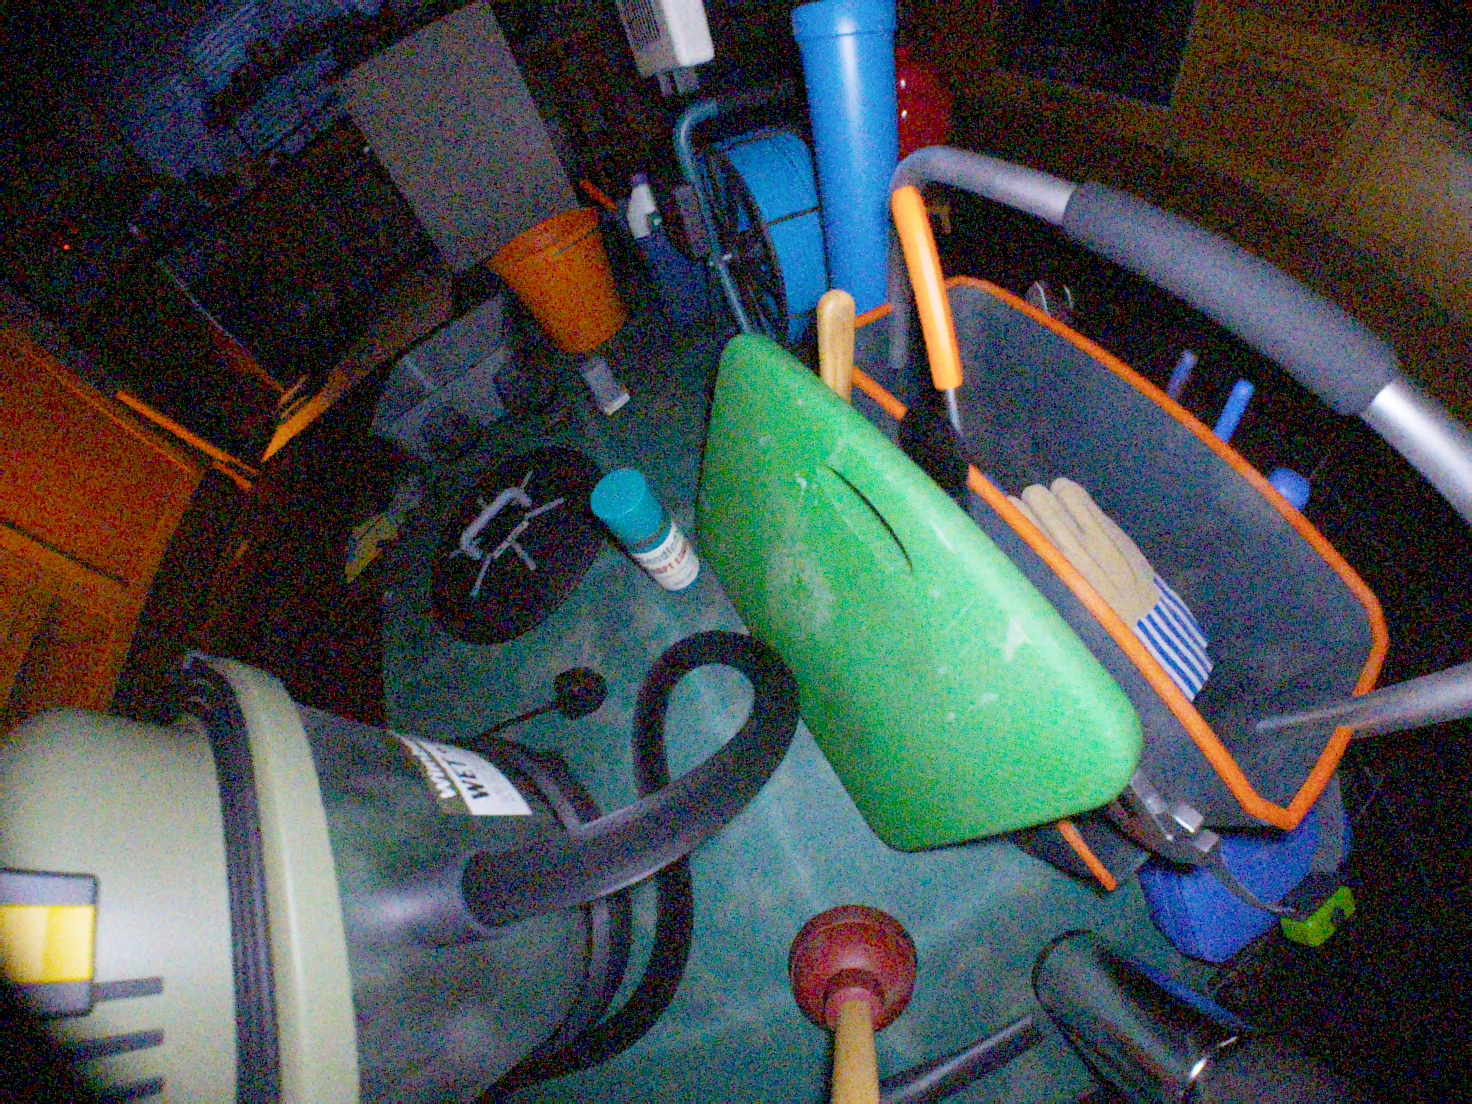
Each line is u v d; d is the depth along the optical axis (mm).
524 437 675
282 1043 50
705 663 400
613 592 485
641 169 1630
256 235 1198
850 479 235
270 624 628
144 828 61
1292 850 156
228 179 1079
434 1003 110
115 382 768
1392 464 304
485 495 580
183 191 964
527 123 1100
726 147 341
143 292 690
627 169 1712
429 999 108
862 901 287
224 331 1004
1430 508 254
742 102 324
